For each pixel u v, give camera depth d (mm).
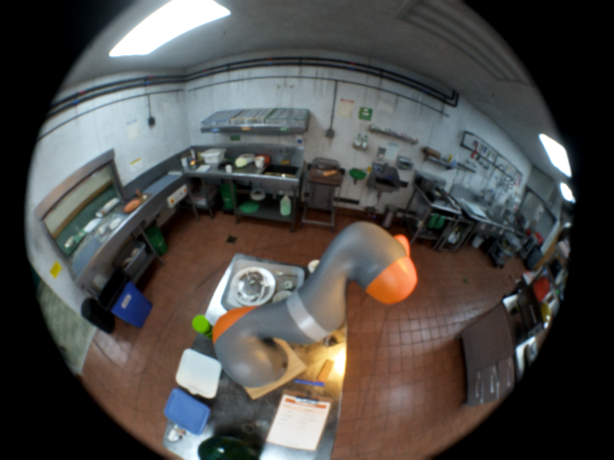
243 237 2477
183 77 1720
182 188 2125
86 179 748
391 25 556
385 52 1146
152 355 900
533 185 1142
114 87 657
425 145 2070
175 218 2654
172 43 702
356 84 1780
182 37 672
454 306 1528
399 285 280
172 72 1482
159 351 973
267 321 327
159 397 546
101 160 883
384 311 1637
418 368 1001
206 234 2449
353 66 1611
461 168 1998
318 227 2779
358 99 1916
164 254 2011
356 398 874
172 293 1574
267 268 1030
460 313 1414
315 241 2521
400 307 1660
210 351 580
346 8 492
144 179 1771
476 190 2189
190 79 1800
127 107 1049
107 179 1925
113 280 945
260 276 971
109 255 950
